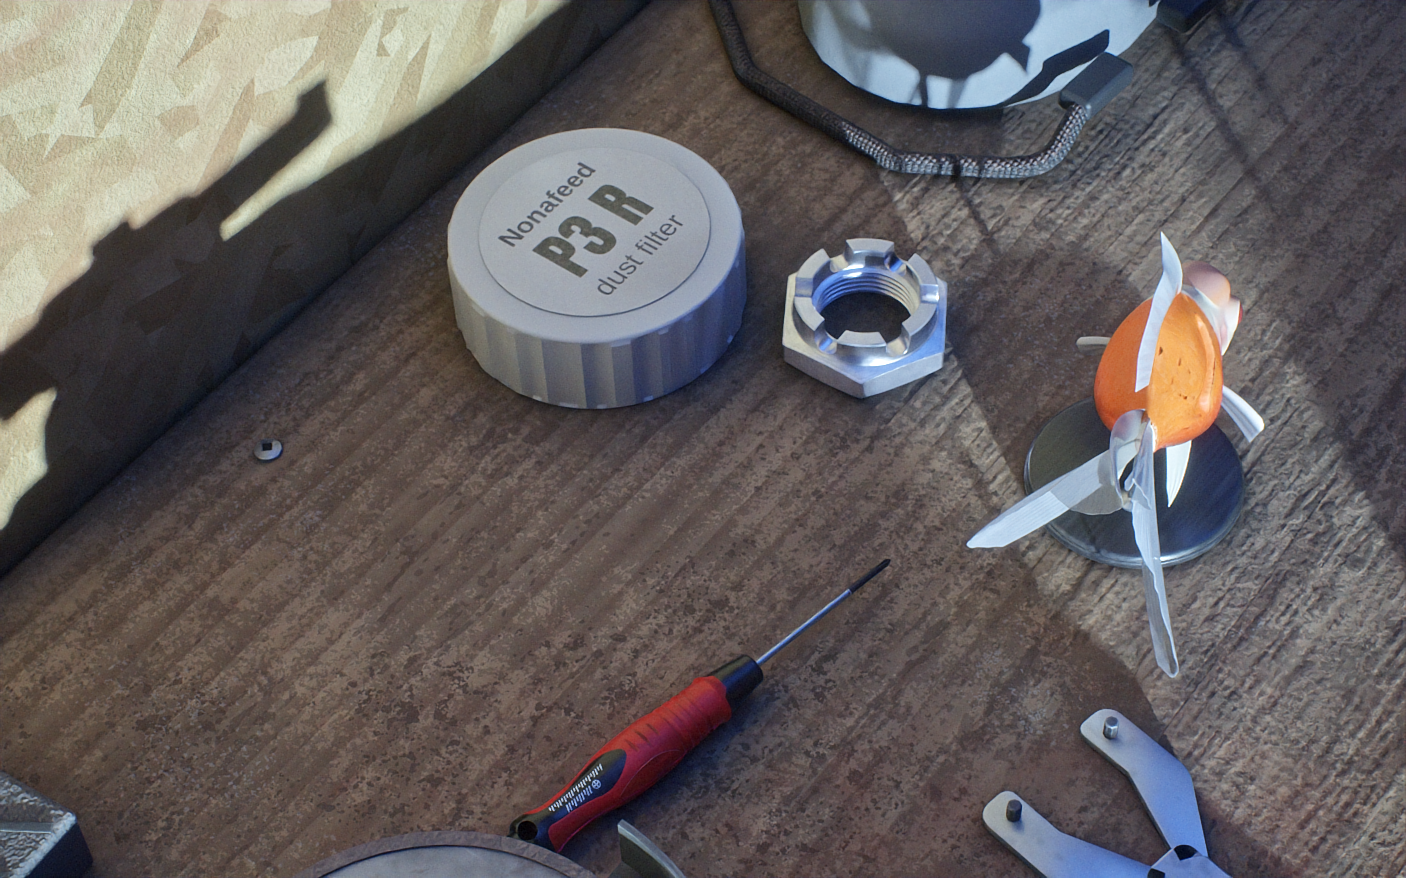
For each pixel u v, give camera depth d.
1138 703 0.697
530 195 0.778
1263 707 0.695
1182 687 0.700
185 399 0.772
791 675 0.707
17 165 0.666
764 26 0.864
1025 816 0.674
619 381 0.756
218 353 0.774
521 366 0.759
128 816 0.688
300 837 0.682
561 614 0.722
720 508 0.742
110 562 0.739
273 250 0.772
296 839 0.682
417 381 0.776
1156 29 0.856
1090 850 0.667
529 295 0.754
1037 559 0.727
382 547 0.739
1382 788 0.679
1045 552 0.729
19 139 0.662
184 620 0.726
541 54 0.839
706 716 0.686
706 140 0.832
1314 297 0.782
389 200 0.809
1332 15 0.856
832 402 0.765
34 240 0.684
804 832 0.677
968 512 0.738
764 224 0.809
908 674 0.706
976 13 0.810
